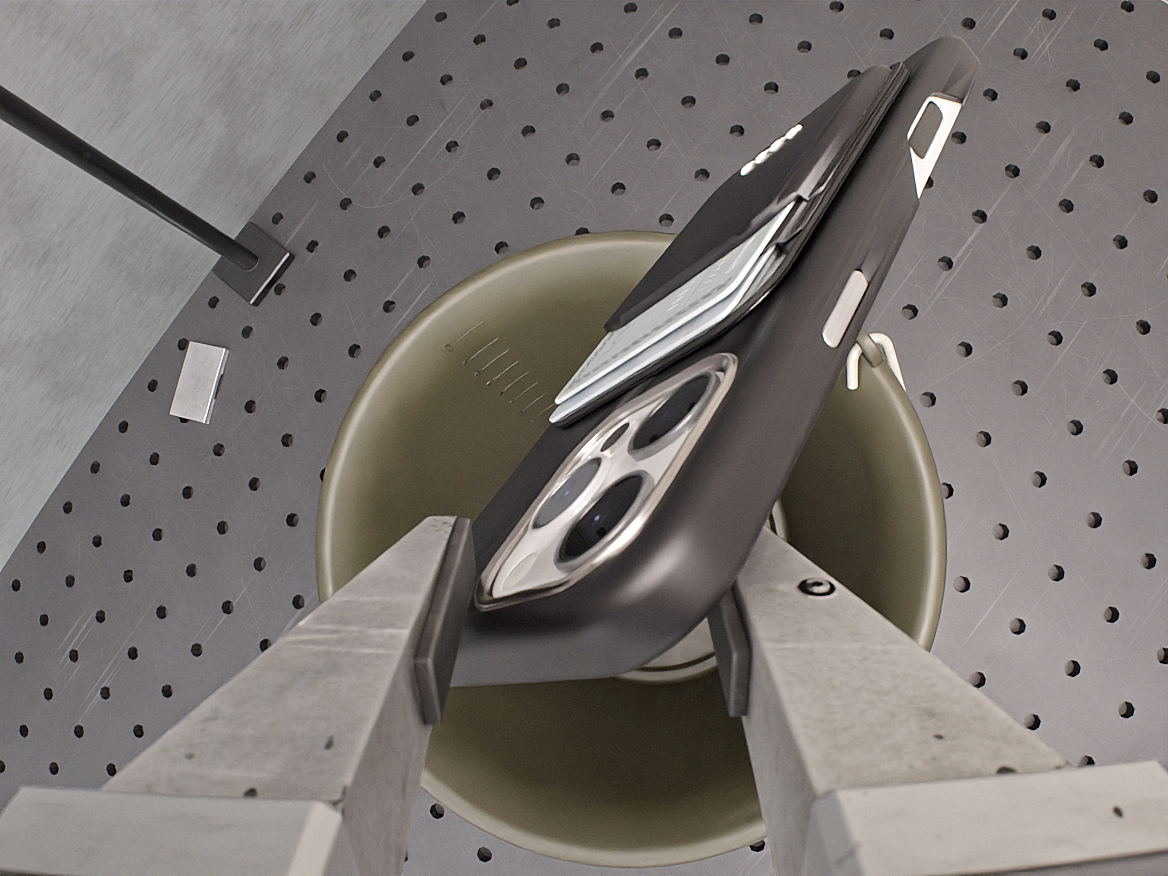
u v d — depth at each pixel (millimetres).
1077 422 578
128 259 1354
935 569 360
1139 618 546
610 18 694
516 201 684
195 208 1413
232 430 704
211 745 64
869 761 59
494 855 608
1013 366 589
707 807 376
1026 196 604
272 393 702
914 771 57
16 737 705
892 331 609
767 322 103
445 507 515
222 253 669
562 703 523
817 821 52
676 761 438
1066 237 594
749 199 146
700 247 147
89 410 1488
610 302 445
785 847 66
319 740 64
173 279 1474
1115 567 554
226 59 1265
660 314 140
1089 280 586
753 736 81
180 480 707
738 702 83
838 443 429
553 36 701
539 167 685
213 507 697
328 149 728
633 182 666
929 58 153
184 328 730
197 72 1234
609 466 110
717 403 93
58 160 1122
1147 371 569
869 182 120
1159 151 588
